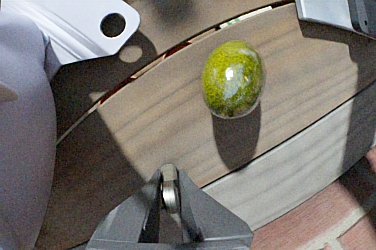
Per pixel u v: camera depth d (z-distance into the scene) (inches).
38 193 2.23
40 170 2.30
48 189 2.76
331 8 2.80
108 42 3.31
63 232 7.34
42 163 2.38
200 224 2.74
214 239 2.41
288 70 4.38
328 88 4.67
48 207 6.40
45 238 7.64
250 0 3.27
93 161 5.45
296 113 5.15
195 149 5.56
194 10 3.45
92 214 6.73
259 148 5.75
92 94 4.36
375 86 4.50
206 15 3.54
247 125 5.27
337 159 6.47
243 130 5.35
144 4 3.26
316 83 4.58
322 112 5.17
